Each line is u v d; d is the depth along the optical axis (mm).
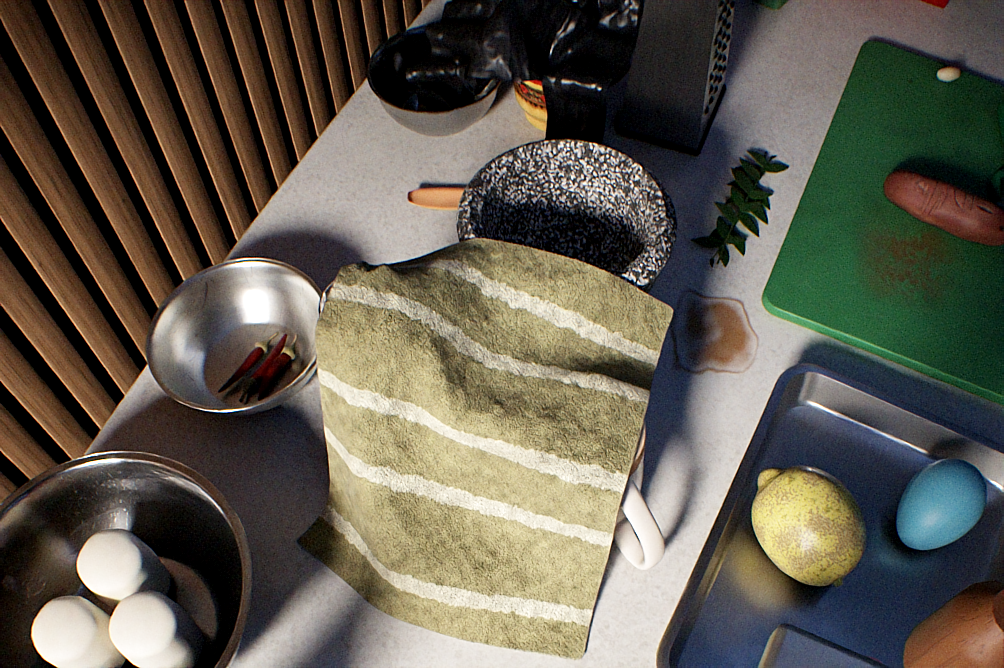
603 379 641
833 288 781
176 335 756
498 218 726
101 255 763
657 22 746
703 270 803
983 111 866
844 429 742
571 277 650
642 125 847
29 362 752
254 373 758
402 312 606
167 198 811
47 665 666
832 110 879
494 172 699
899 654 672
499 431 625
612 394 637
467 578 661
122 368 859
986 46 921
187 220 870
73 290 749
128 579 629
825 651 314
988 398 750
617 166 704
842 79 897
